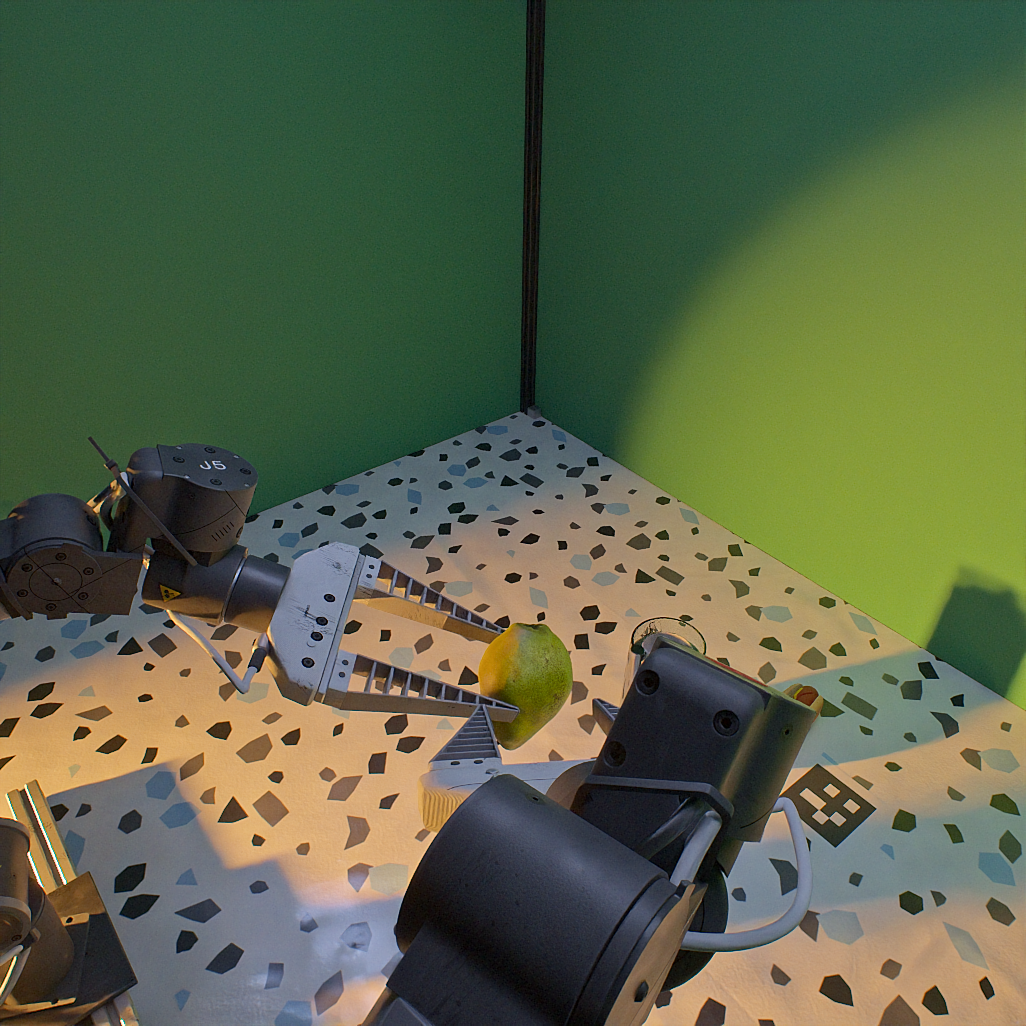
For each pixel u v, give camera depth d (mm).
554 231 1362
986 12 790
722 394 1210
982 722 1004
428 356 1389
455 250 1325
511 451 1473
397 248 1258
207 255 1086
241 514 551
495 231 1357
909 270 935
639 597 1174
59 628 1111
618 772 260
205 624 1120
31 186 930
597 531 1293
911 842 876
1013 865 856
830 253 1001
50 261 975
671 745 255
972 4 797
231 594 564
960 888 836
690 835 244
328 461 1359
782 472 1176
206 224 1067
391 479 1399
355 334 1281
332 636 571
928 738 984
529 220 1368
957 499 988
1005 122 811
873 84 893
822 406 1087
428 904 214
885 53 873
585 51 1179
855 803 912
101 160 961
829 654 1090
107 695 1020
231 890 825
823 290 1026
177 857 852
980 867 854
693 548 1262
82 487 1123
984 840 878
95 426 1096
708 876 254
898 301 957
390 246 1249
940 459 987
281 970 765
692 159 1105
